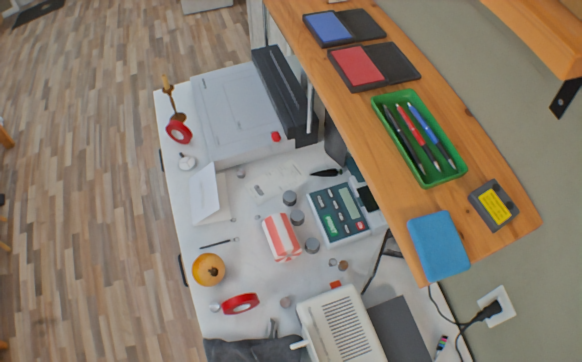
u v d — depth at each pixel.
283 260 0.898
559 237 0.455
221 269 0.852
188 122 1.159
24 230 1.928
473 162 0.542
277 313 0.842
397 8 0.717
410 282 0.875
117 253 1.868
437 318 0.821
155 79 2.593
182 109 1.191
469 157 0.548
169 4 3.192
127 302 1.723
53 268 1.804
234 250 0.929
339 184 0.984
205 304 0.853
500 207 0.478
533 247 0.520
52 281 1.761
